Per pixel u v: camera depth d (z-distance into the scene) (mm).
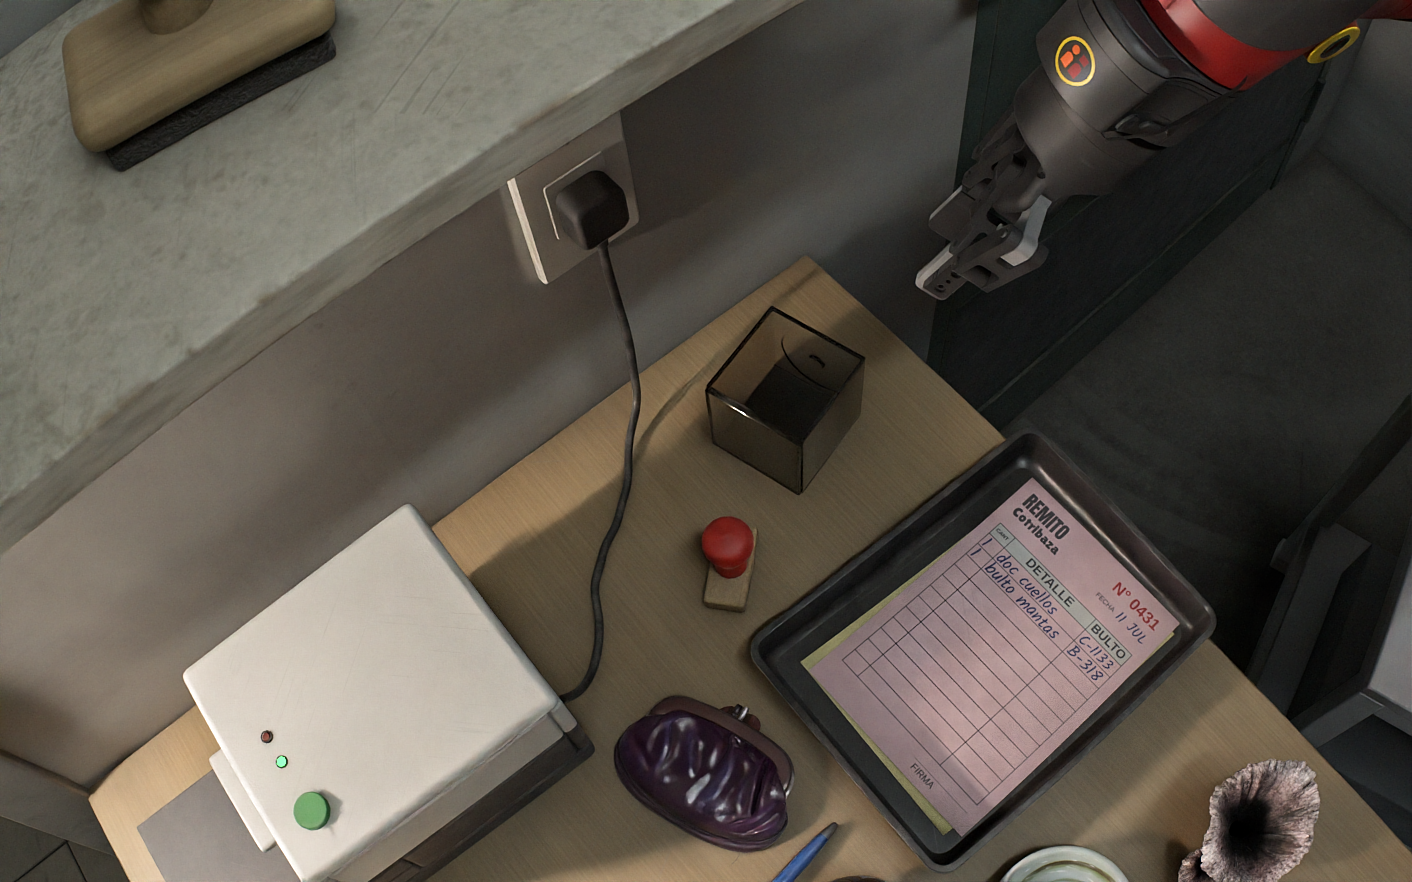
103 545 585
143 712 717
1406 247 1819
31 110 339
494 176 315
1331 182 1899
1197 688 706
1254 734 686
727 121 713
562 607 771
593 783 711
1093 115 487
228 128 320
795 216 852
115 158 309
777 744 715
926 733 705
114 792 720
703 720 710
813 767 706
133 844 701
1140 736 695
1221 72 462
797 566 773
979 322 1294
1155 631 722
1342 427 1658
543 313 728
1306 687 1212
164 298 290
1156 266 1655
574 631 762
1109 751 693
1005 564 755
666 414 837
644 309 804
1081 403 1716
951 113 898
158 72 295
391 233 303
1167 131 501
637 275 769
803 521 789
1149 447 1671
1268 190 1896
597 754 720
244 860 643
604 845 691
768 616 758
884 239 978
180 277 293
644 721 713
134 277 295
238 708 604
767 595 765
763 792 681
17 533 274
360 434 685
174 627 681
